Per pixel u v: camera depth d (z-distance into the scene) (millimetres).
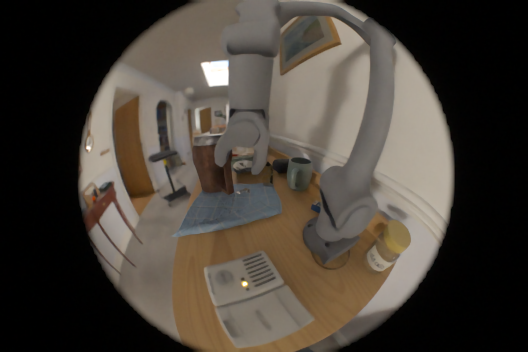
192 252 161
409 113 73
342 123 267
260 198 328
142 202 1288
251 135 164
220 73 2428
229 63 99
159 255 629
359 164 120
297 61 325
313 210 279
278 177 460
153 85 1074
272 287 98
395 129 123
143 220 952
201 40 596
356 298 64
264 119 165
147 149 1357
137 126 1050
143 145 1263
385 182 158
